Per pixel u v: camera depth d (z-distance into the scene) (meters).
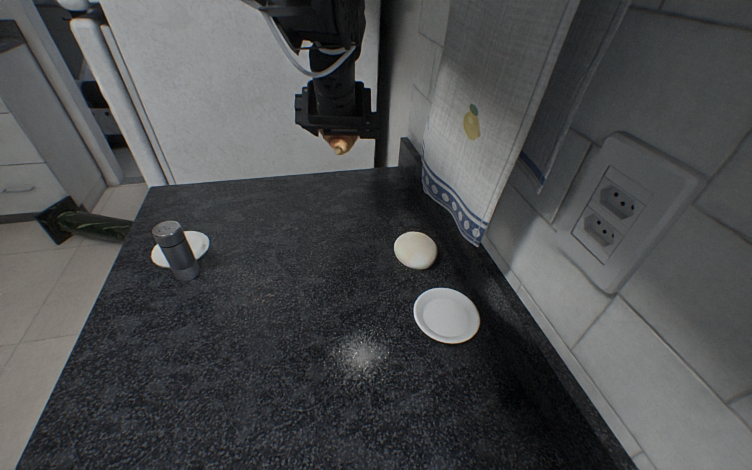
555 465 0.372
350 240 0.638
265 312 0.506
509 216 0.446
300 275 0.565
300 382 0.429
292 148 0.903
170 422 0.387
